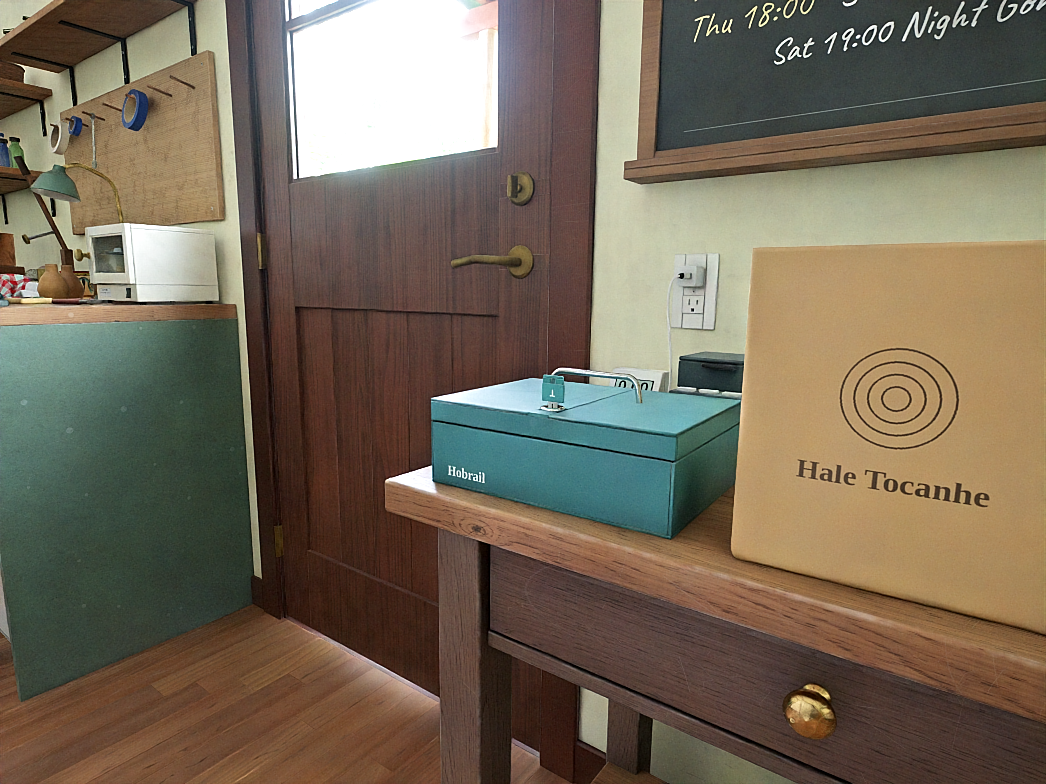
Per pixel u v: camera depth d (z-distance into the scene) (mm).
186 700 1438
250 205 1605
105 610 1546
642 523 493
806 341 402
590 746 1181
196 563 1720
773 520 429
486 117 2987
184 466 1664
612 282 1035
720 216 916
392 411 1424
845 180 814
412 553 1447
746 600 416
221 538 1771
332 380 1542
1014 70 691
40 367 1383
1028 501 348
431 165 1243
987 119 674
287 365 1631
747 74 856
